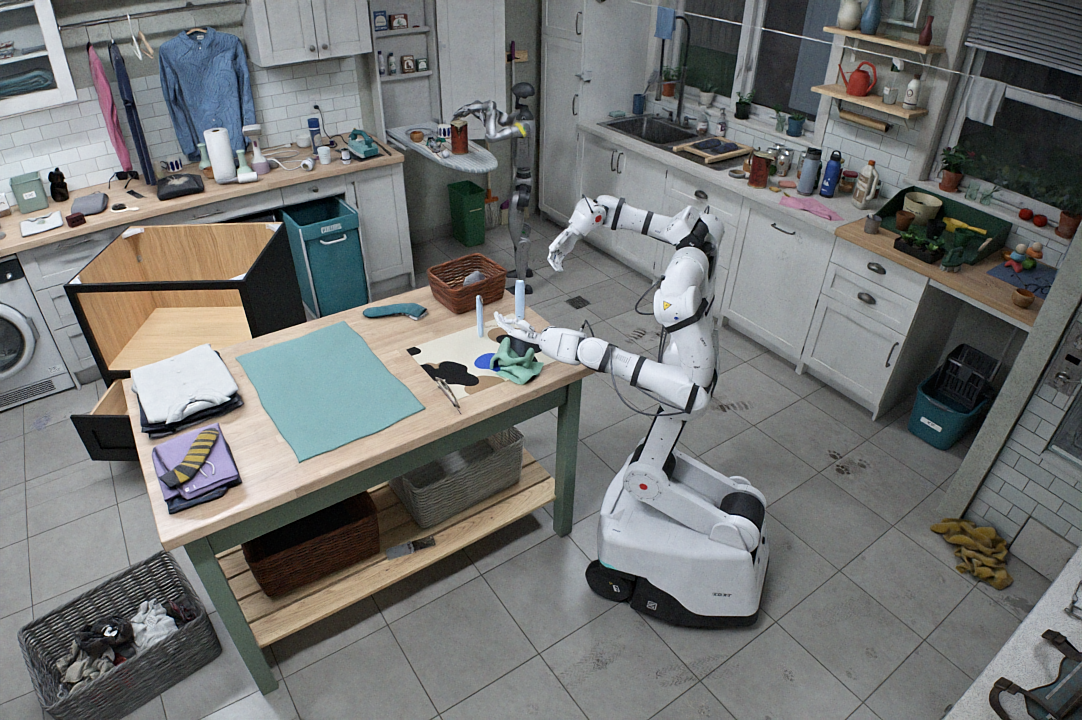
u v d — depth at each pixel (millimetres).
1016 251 2744
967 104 2518
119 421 2706
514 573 2558
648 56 4531
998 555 2542
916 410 3168
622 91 4585
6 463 2980
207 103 3609
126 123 3459
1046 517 2431
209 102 3609
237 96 3652
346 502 2554
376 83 4079
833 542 2686
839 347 3346
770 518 2795
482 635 2338
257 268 2820
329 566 2259
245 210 3523
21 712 1999
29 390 3322
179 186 3361
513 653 2282
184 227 3138
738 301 3834
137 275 3219
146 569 2278
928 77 3034
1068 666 1223
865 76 3182
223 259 3250
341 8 3533
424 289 2579
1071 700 1153
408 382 2085
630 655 2279
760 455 3114
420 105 4423
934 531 2708
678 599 2259
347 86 4081
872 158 3432
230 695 2120
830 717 2078
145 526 2706
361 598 2223
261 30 3350
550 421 3301
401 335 2308
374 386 2061
